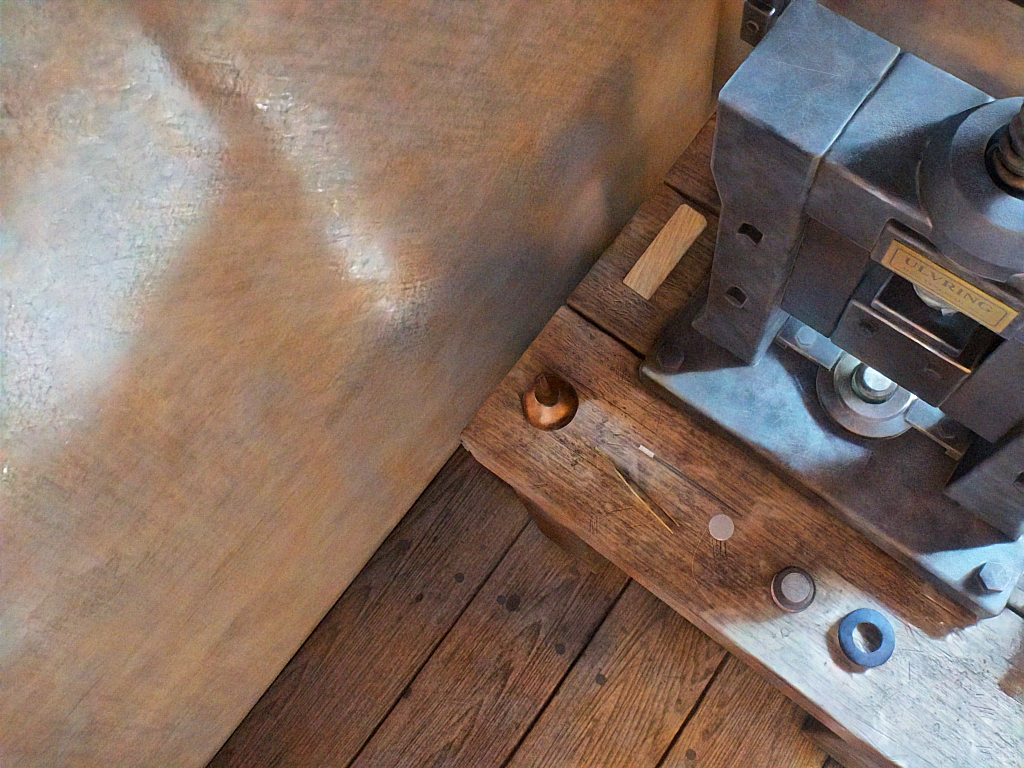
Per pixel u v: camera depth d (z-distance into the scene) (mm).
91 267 828
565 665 1778
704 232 1269
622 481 1153
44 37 673
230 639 1511
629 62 1563
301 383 1242
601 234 1938
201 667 1479
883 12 1541
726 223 881
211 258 952
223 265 973
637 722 1742
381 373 1426
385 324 1347
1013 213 650
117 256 846
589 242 1902
